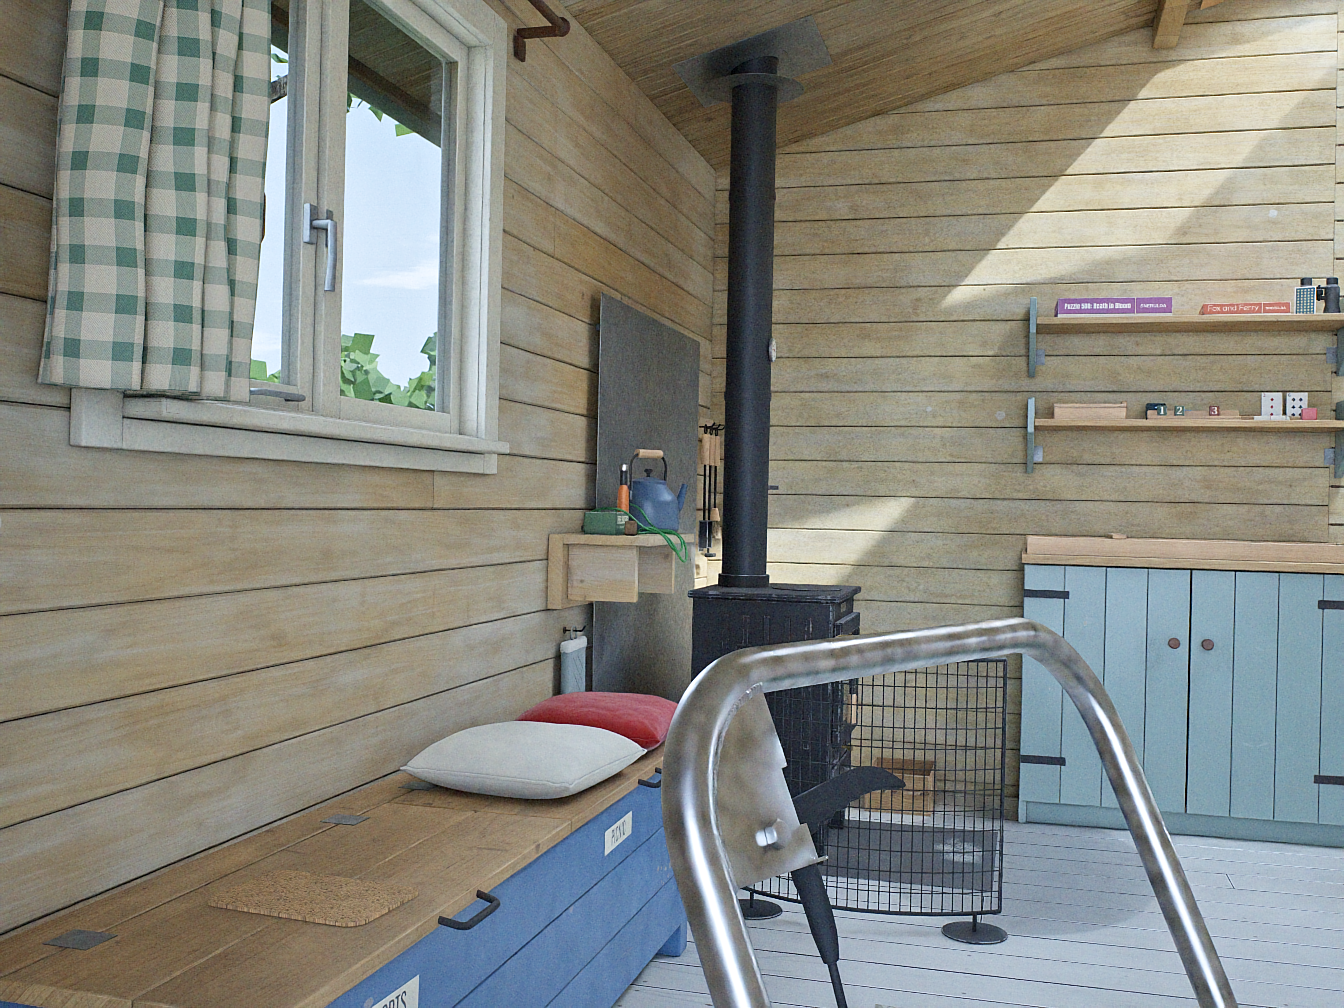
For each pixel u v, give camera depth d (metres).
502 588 2.721
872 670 0.632
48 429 1.449
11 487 1.398
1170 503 4.064
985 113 4.222
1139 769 0.783
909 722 4.272
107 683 1.552
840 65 3.791
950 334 4.246
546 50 2.899
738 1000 0.476
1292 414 3.916
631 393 3.464
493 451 2.476
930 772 4.146
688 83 3.635
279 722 1.914
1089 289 4.131
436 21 2.437
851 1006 2.405
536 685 2.923
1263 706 3.655
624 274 3.490
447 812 1.974
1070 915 2.973
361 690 2.150
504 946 1.731
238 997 1.229
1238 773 3.671
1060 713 3.801
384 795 2.075
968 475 4.228
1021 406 4.185
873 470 4.310
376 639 2.196
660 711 2.527
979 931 2.832
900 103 4.247
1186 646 3.710
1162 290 4.073
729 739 0.534
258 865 1.668
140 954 1.337
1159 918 2.964
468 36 2.513
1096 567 3.777
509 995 1.752
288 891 1.547
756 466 3.560
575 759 2.059
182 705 1.692
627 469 3.180
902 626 4.281
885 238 4.305
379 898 1.528
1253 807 3.660
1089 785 3.778
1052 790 3.805
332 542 2.050
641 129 3.610
